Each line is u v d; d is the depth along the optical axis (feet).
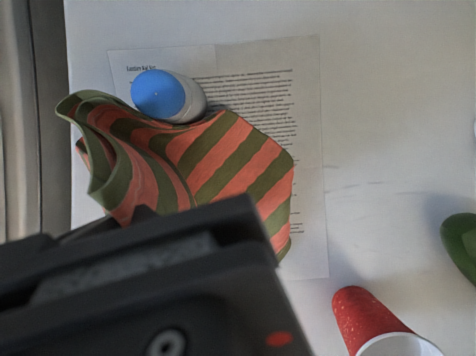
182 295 0.215
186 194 0.789
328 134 1.219
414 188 1.273
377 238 1.309
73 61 1.139
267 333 0.258
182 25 1.128
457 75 1.196
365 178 1.259
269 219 1.216
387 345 1.225
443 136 1.237
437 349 0.998
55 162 1.410
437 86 1.201
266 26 1.138
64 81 1.441
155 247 0.258
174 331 0.200
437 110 1.218
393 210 1.288
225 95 1.174
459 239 1.146
